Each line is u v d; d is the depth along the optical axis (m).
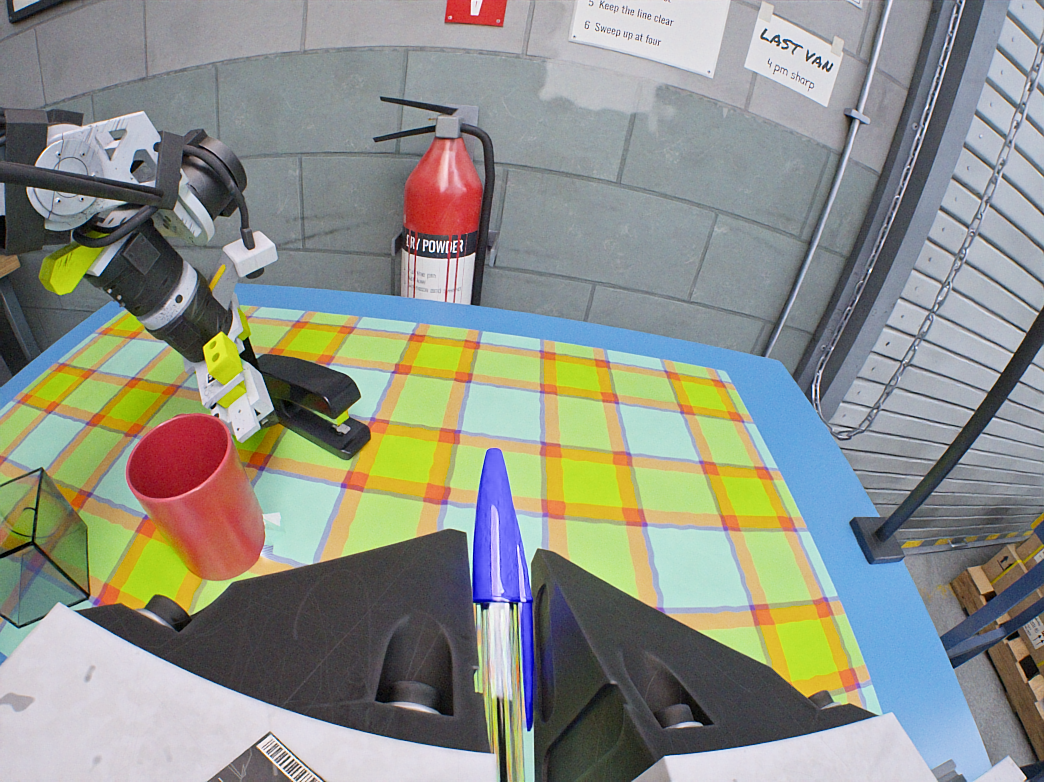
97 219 0.183
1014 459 1.051
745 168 0.669
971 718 0.198
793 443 0.492
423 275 0.677
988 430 0.956
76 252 0.157
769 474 0.438
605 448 0.435
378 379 0.466
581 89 0.608
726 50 0.536
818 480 0.442
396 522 0.328
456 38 0.553
